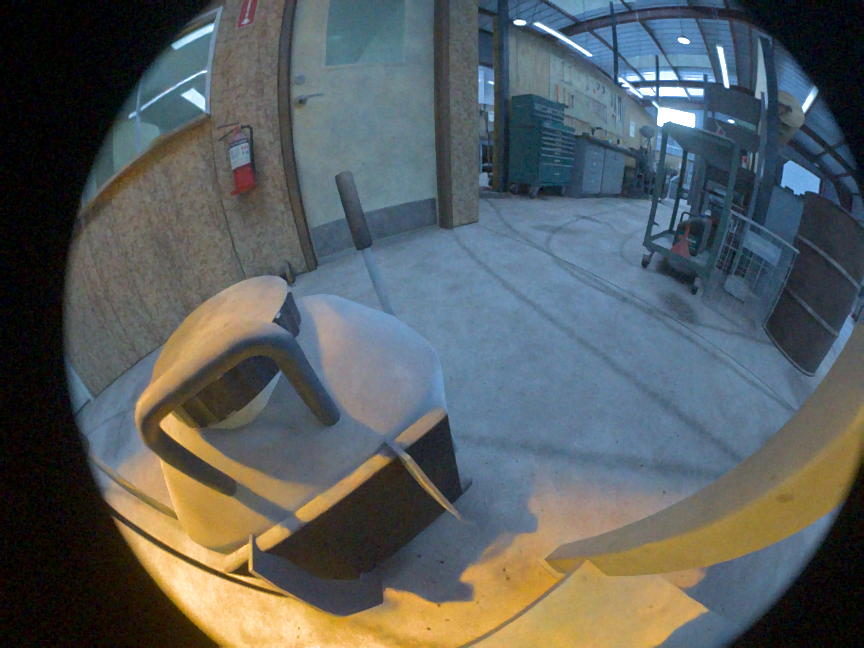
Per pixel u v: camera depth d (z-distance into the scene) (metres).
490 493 0.433
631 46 3.304
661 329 0.833
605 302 0.980
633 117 3.778
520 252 1.376
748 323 0.849
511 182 2.980
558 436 0.533
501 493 0.432
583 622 0.110
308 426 0.135
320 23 0.496
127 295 0.412
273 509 0.105
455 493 0.332
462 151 1.465
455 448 0.479
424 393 0.209
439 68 1.045
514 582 0.279
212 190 0.668
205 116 0.393
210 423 0.082
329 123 0.959
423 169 1.468
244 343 0.075
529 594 0.256
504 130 2.491
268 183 0.876
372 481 0.155
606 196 3.499
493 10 2.758
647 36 2.499
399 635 0.176
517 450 0.511
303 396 0.114
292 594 0.066
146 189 0.331
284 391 0.127
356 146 1.135
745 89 2.075
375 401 0.173
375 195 1.377
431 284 1.090
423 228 1.708
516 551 0.331
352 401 0.160
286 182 0.941
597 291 1.050
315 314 0.178
